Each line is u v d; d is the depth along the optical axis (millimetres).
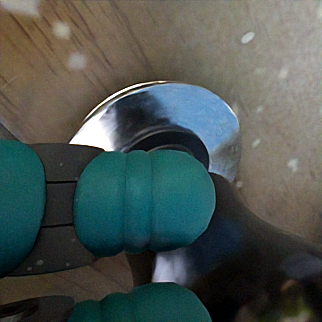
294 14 118
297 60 127
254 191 144
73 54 89
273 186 149
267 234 56
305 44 126
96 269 120
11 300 109
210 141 106
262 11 112
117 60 95
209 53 108
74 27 87
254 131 131
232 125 108
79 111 96
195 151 102
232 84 117
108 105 86
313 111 142
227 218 63
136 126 92
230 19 107
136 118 91
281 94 130
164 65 103
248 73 119
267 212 154
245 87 120
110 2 89
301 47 125
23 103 88
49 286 114
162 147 95
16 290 109
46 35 85
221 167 113
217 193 73
